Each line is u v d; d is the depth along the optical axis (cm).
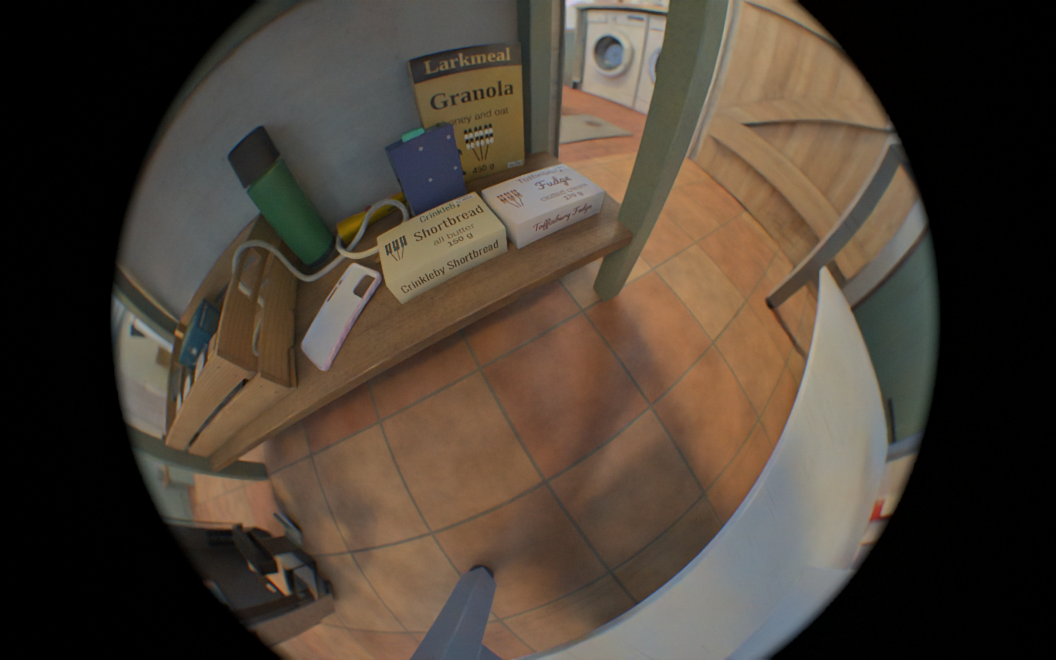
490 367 42.9
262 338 17.4
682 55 9.5
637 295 49.4
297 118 16.7
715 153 69.6
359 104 22.5
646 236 33.2
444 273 27.0
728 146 60.1
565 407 39.4
